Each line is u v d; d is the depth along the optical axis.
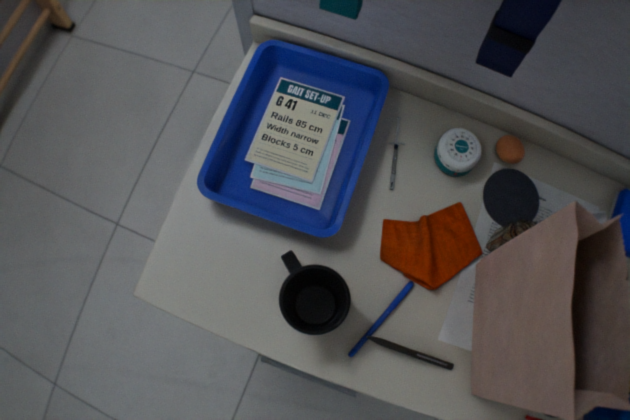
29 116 1.709
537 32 0.499
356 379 0.703
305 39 0.785
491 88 0.746
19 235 1.583
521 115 0.749
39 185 1.634
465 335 0.719
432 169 0.789
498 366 0.568
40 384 1.443
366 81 0.801
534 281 0.492
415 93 0.814
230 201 0.722
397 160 0.793
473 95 0.757
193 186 0.781
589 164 0.777
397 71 0.773
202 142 0.800
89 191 1.628
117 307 1.523
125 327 1.506
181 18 1.815
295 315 0.707
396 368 0.707
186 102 1.715
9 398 1.423
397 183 0.783
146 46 1.782
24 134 1.689
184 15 1.819
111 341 1.493
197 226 0.764
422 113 0.815
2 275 1.543
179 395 1.451
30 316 1.506
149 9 1.831
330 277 0.672
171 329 1.508
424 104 0.820
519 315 0.522
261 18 0.793
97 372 1.463
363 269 0.747
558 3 0.437
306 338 0.720
